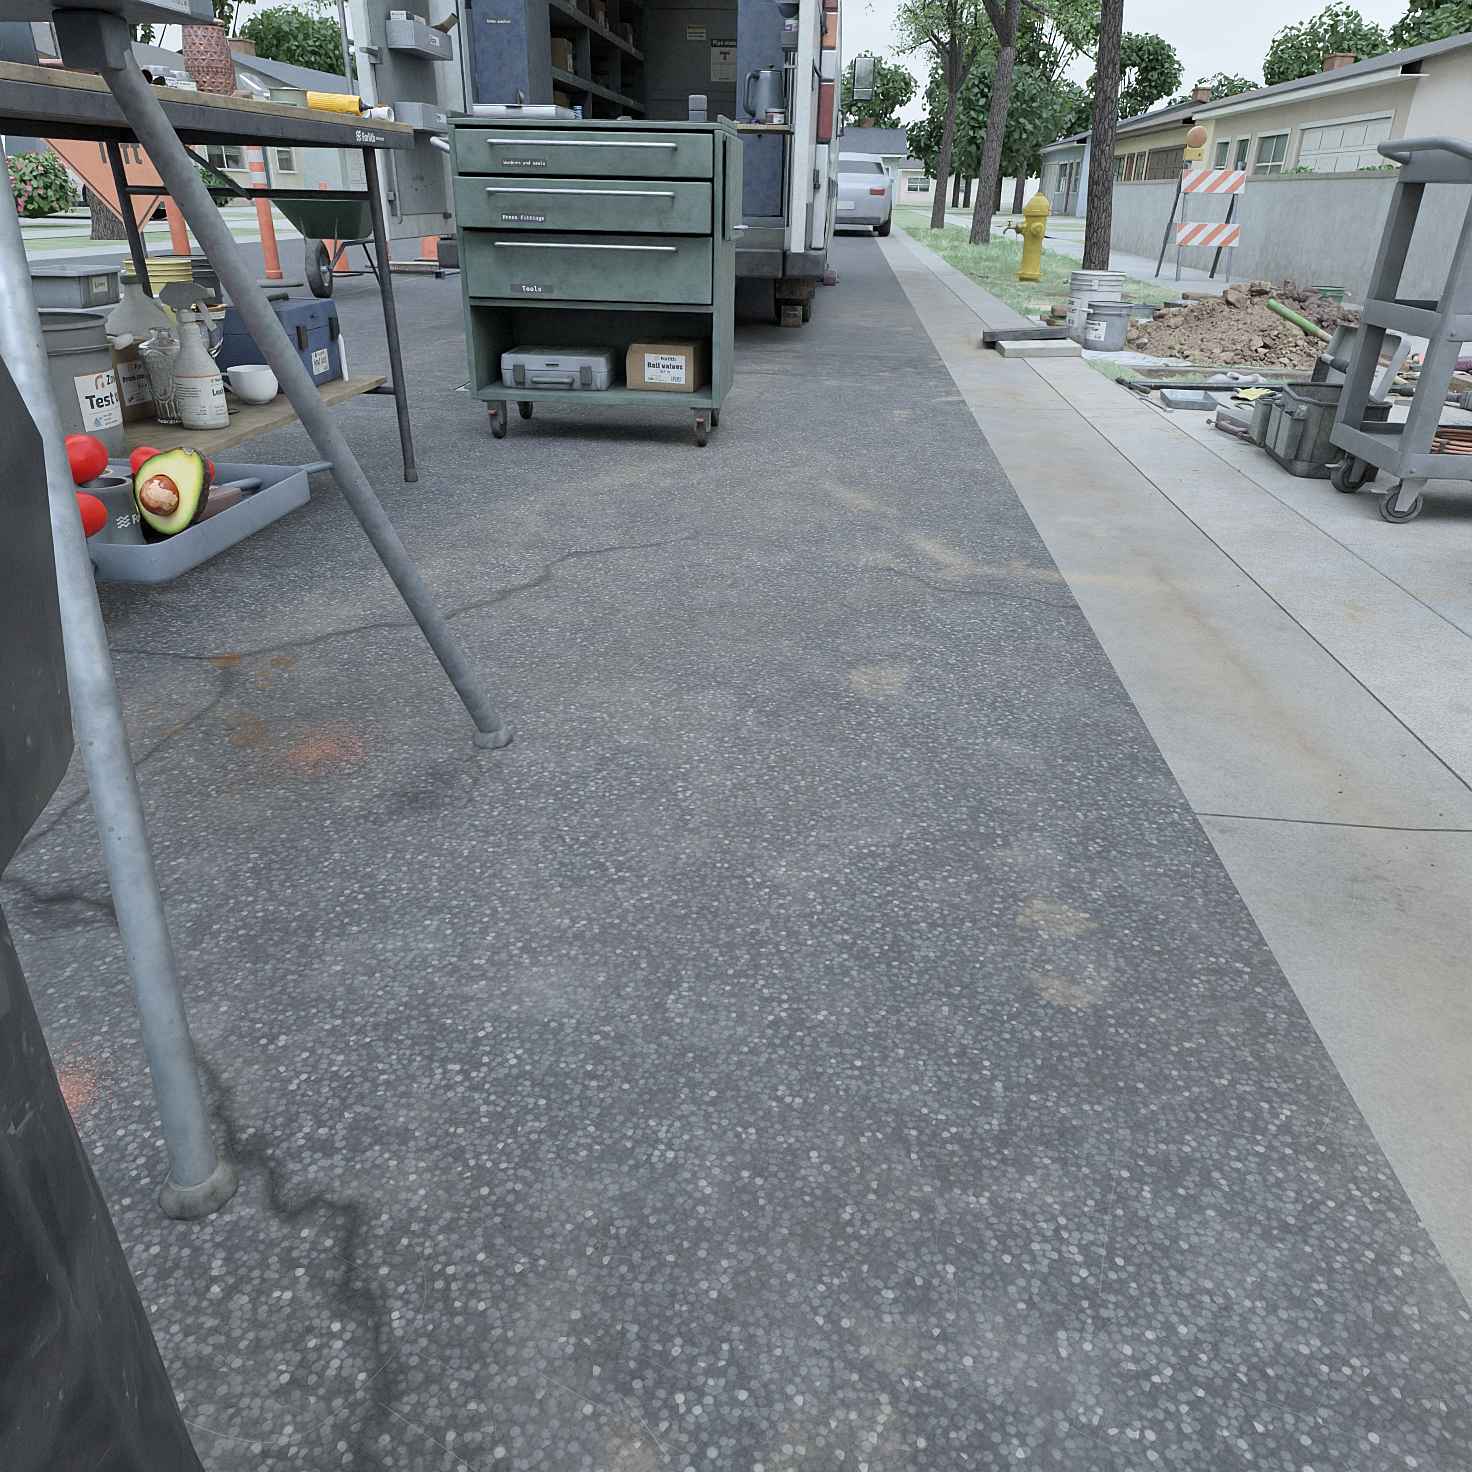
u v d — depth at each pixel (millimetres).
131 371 2277
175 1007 856
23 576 187
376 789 1470
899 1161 924
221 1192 868
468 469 3127
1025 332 5755
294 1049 1028
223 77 2521
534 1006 1089
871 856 1348
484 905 1239
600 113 7700
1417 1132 967
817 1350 772
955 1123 964
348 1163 910
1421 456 2633
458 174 3128
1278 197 10736
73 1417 212
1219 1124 969
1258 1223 876
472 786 1483
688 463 3256
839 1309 801
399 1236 848
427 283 8852
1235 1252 851
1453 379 5177
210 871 1288
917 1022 1080
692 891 1273
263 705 1697
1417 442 2622
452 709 1699
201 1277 813
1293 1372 765
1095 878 1316
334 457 1251
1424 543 2600
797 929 1212
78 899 1233
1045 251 15830
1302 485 3108
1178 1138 954
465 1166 910
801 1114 969
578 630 2013
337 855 1325
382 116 2643
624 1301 803
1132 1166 925
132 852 840
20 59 1493
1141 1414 736
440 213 5357
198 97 1820
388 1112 961
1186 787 1525
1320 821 1454
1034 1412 736
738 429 3734
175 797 1440
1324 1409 742
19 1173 206
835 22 5078
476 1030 1056
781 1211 876
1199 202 13147
